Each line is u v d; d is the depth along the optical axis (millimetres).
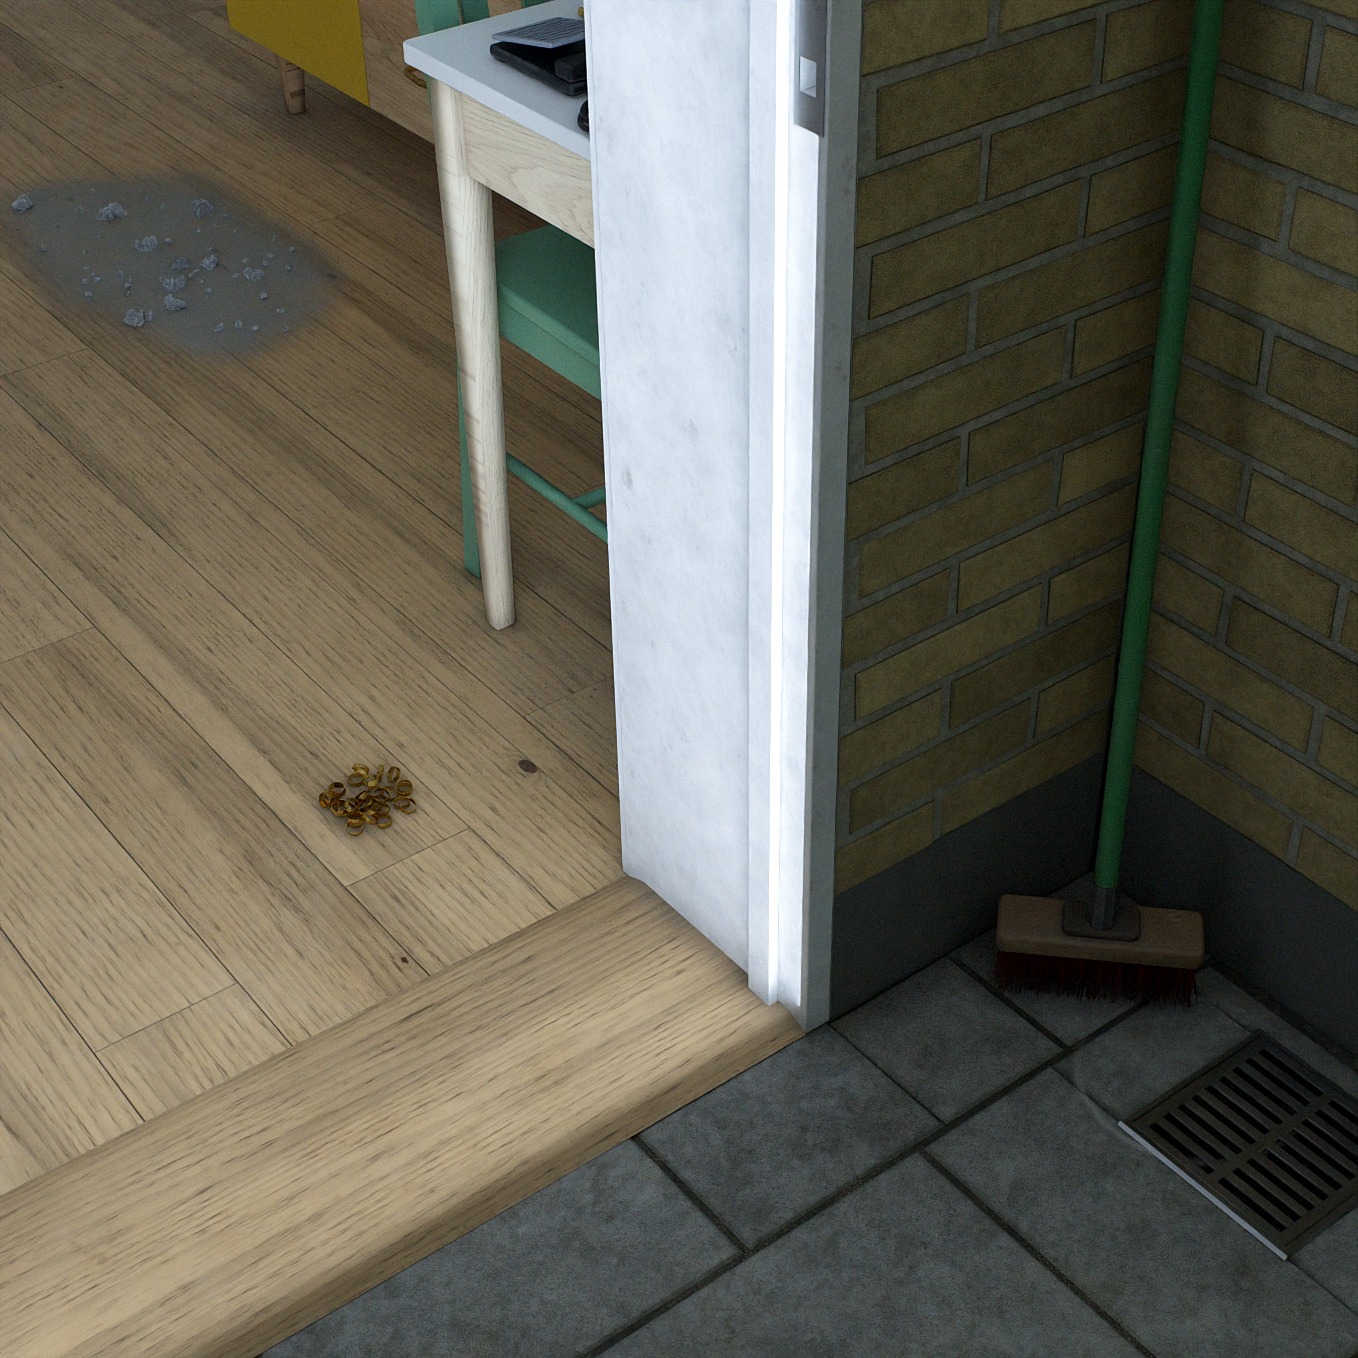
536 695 2583
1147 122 1791
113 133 4003
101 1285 1881
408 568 2810
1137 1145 2005
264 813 2412
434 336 3330
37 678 2626
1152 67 1769
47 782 2463
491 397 2502
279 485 2982
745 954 2166
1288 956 2122
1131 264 1868
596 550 2835
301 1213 1941
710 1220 1947
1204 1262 1897
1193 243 1775
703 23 1644
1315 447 1845
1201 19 1687
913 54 1591
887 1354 1825
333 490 2969
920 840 2089
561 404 3152
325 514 2920
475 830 2384
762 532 1824
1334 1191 1952
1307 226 1761
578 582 2775
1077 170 1772
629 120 1774
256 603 2750
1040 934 2108
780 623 1873
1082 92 1730
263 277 3504
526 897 2293
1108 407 1944
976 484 1886
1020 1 1635
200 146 3947
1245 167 1795
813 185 1610
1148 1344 1830
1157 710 2137
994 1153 2001
